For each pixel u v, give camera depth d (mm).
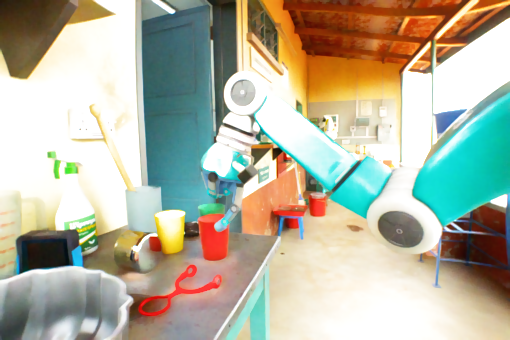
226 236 657
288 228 3353
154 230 805
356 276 2129
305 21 4151
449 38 3688
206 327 411
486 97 266
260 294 792
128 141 970
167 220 681
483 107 248
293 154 407
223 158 436
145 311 450
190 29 2006
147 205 787
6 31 590
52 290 381
